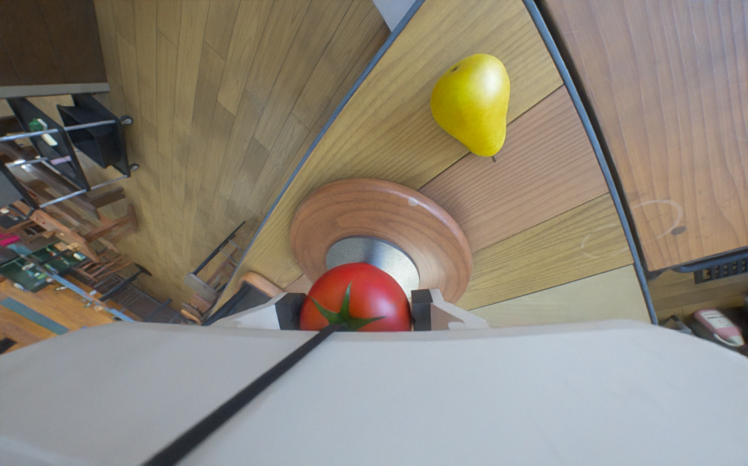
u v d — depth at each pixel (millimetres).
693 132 153
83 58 1226
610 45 139
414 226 264
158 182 2130
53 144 1345
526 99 177
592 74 152
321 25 936
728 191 169
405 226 267
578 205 223
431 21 160
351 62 1012
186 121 1504
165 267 3979
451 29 160
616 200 205
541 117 182
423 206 243
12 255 4588
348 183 257
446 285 319
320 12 902
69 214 2568
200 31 1068
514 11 143
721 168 161
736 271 1095
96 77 1362
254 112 1321
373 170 266
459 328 63
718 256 224
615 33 134
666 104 148
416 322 87
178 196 2190
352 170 274
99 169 2322
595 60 146
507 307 366
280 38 1010
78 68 1241
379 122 226
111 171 2269
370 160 258
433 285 327
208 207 2157
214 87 1271
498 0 142
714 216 185
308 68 1076
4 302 4338
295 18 939
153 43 1170
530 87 170
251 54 1092
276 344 51
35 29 967
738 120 139
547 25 150
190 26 1061
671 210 195
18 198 1311
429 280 322
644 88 147
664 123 156
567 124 179
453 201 264
